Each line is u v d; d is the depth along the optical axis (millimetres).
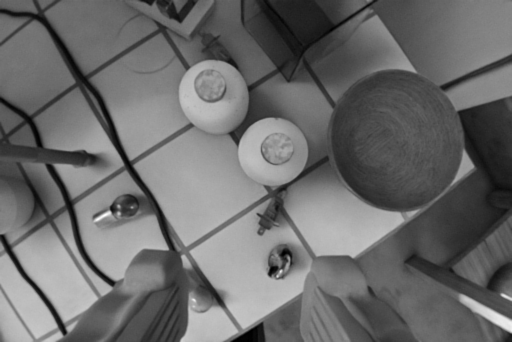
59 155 206
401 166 259
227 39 271
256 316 263
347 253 268
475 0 276
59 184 256
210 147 267
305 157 205
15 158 161
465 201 1145
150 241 262
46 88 263
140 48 268
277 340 1099
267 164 197
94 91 261
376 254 1124
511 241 910
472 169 275
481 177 1151
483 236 925
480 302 702
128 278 78
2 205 207
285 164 197
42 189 260
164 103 267
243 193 267
